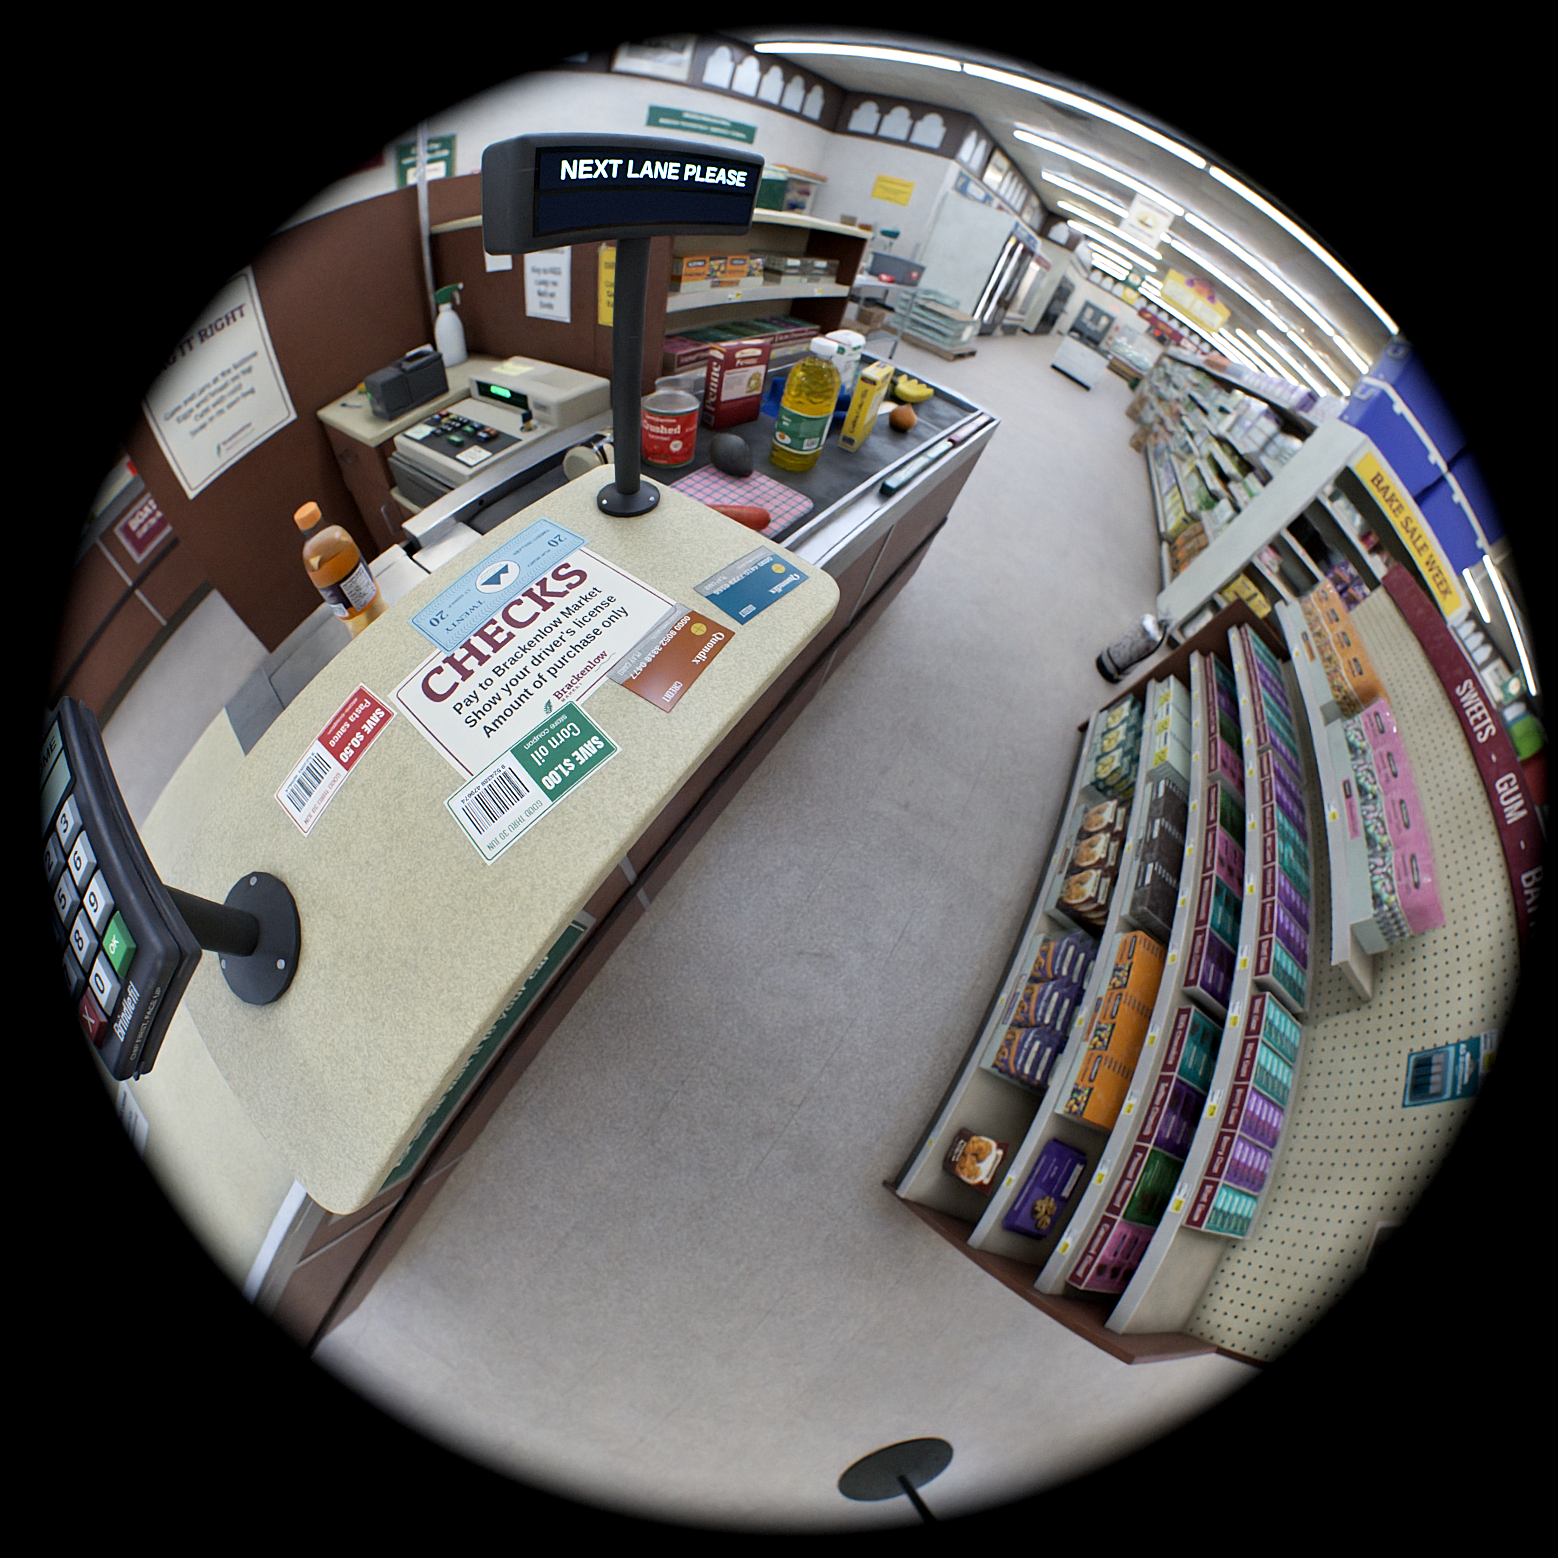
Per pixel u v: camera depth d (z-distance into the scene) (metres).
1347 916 0.453
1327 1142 0.329
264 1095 0.136
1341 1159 0.279
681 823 0.927
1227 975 0.734
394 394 0.665
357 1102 0.162
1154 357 10.824
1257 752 0.870
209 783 0.349
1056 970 1.110
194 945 0.086
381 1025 0.187
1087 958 1.083
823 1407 0.649
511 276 0.672
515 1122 0.933
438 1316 0.556
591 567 0.343
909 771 1.624
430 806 0.245
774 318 1.116
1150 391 7.403
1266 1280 0.234
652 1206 0.920
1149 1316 0.303
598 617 0.325
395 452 0.729
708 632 0.338
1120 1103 0.754
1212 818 0.934
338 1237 0.281
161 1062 0.178
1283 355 3.785
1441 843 0.361
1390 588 0.613
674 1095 1.069
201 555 0.609
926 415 1.121
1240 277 2.417
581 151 0.086
